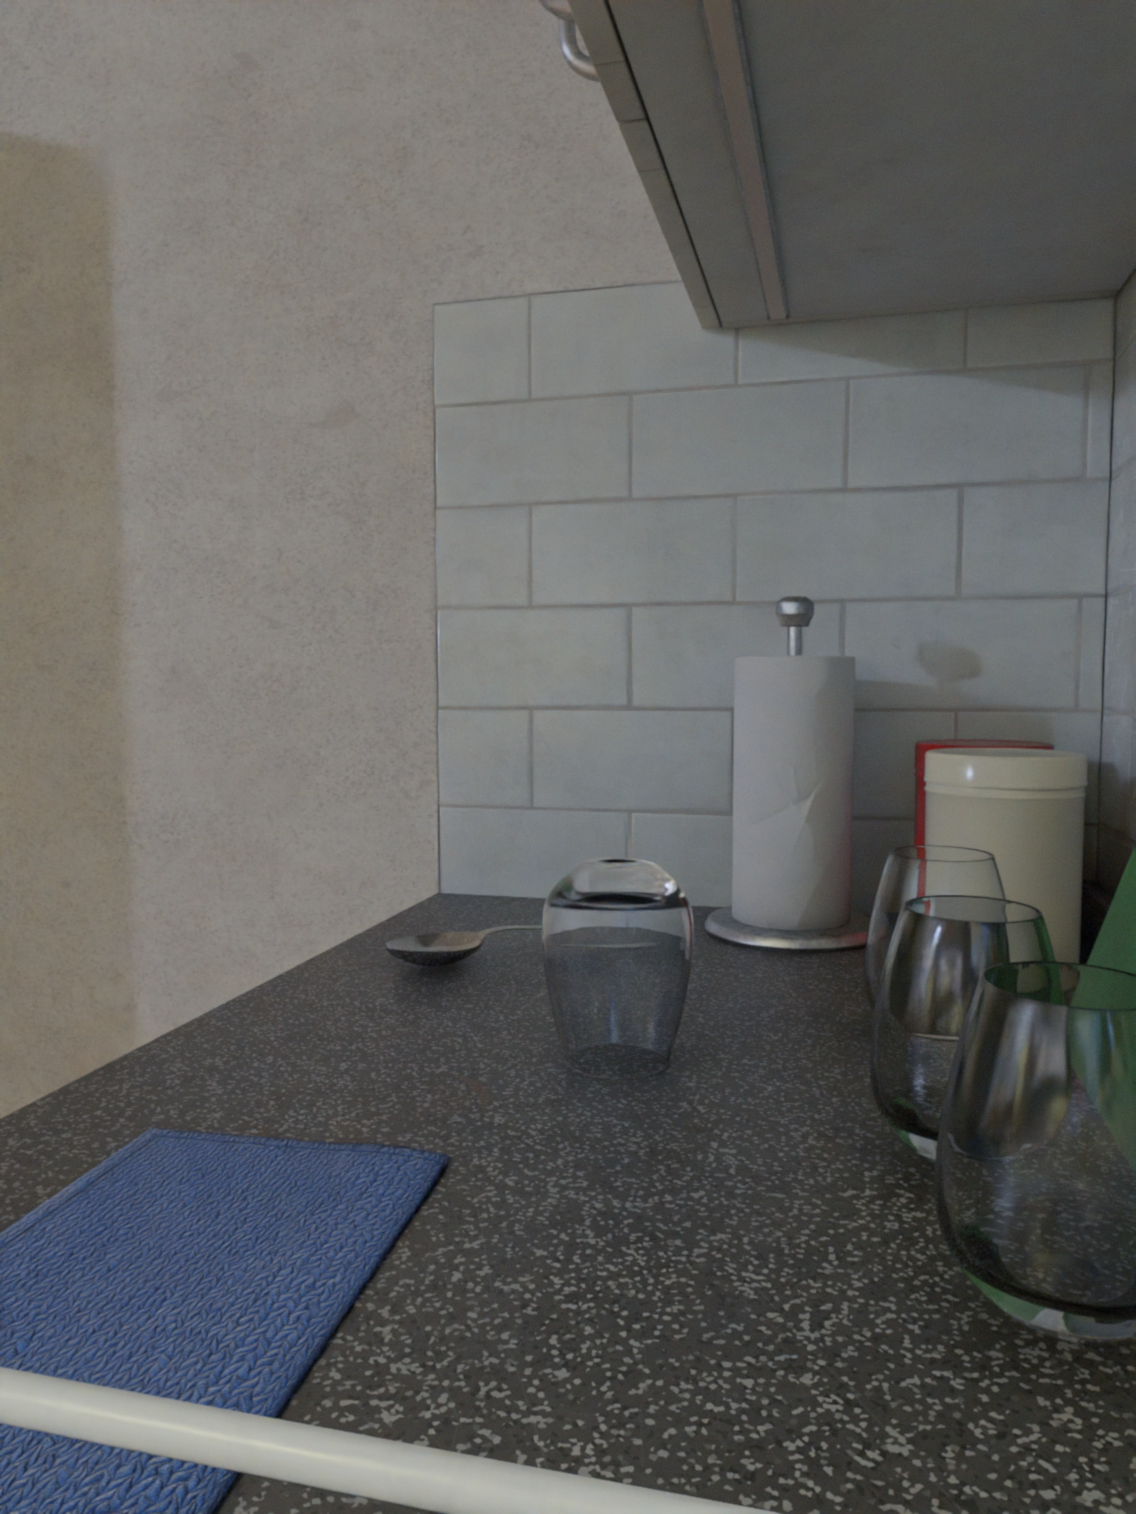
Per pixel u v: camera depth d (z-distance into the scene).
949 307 0.931
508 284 1.041
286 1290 0.376
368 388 1.084
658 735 1.036
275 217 1.096
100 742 1.192
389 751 1.107
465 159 1.042
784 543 0.994
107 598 1.177
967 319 0.942
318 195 1.083
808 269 0.845
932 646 0.968
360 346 1.083
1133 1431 0.310
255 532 1.127
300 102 1.080
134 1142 0.493
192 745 1.164
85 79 1.138
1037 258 0.824
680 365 1.006
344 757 1.120
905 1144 0.502
